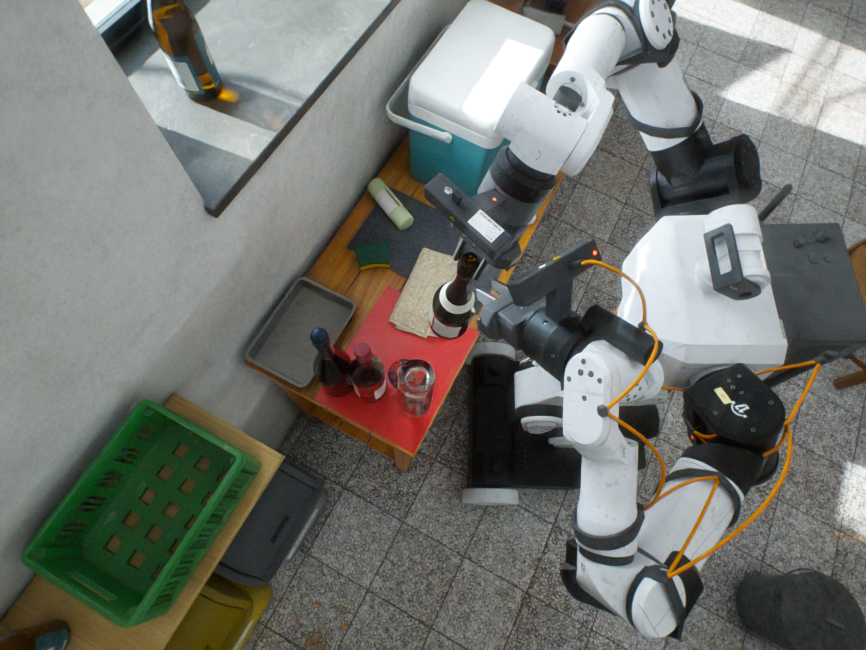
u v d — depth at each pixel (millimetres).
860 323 722
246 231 1015
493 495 1698
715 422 678
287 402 1752
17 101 518
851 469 2021
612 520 583
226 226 945
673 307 762
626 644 1737
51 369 722
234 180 890
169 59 862
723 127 2653
